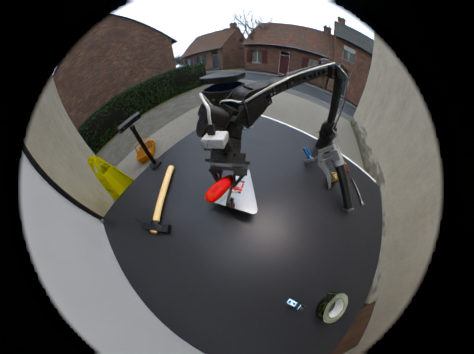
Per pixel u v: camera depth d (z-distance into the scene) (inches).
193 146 26.19
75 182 15.87
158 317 8.78
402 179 16.43
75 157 19.88
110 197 37.78
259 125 29.84
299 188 19.21
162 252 14.64
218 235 16.01
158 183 21.23
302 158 22.95
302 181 19.92
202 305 10.75
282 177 20.55
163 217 17.59
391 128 22.96
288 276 12.30
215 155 10.99
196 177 21.40
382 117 31.19
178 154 25.13
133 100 104.53
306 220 16.20
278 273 12.72
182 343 6.13
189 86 163.48
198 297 11.39
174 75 128.06
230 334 8.08
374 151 45.71
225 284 12.44
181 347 5.24
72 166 16.34
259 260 13.92
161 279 12.43
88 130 68.91
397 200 18.63
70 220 6.98
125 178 30.28
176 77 133.11
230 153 10.84
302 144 25.47
